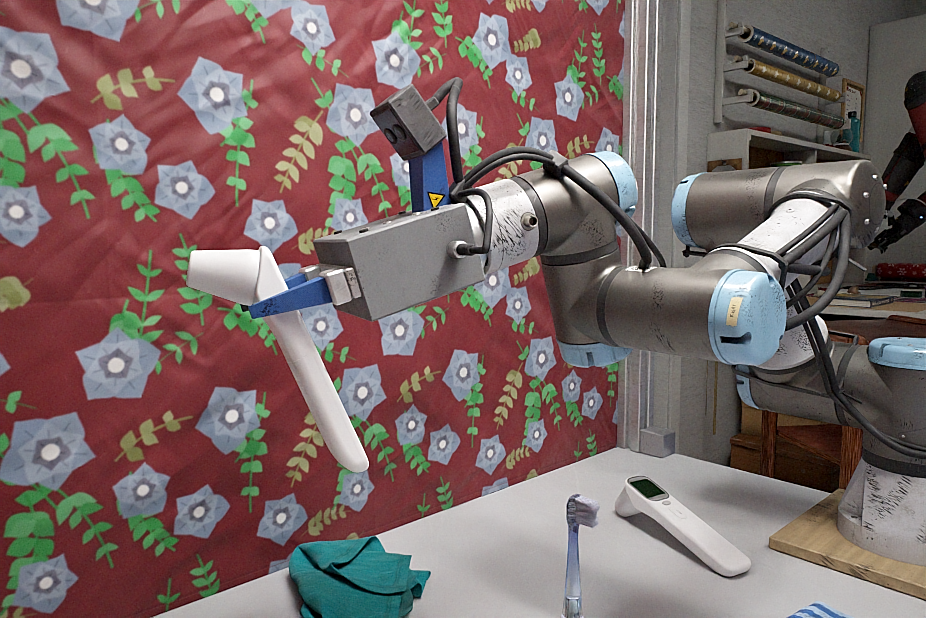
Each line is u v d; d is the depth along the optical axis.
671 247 2.166
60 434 0.528
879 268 3.047
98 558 0.553
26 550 0.518
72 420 0.532
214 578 0.622
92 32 0.521
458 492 0.825
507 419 0.874
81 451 0.539
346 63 0.674
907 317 1.772
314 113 0.655
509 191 0.478
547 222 0.483
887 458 0.666
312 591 0.581
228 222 0.605
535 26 0.854
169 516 0.590
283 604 0.604
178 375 0.586
